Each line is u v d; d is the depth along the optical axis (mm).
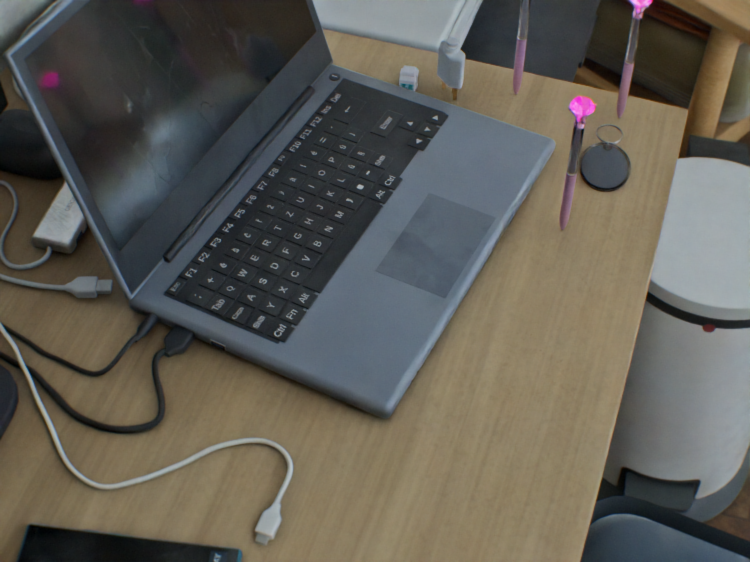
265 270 988
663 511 1156
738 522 1705
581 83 1855
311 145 1087
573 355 957
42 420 910
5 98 924
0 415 895
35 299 988
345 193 1048
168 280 981
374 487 876
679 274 1429
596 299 995
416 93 1136
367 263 996
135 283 967
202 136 1014
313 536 849
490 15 1462
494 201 1044
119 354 938
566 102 1156
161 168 976
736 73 1687
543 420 916
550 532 853
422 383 938
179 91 982
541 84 1173
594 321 980
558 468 888
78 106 889
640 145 1118
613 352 959
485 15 1462
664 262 1441
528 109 1149
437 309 965
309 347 938
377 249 1006
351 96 1132
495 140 1095
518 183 1059
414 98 1131
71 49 875
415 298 972
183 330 951
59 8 860
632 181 1087
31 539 833
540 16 1463
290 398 927
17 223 1044
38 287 992
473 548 844
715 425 1575
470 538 850
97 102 905
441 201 1043
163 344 959
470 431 909
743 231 1472
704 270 1431
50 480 875
